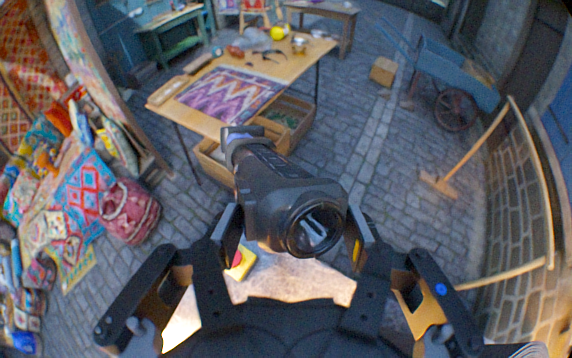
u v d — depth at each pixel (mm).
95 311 932
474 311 828
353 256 99
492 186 1254
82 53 625
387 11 4831
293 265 444
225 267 101
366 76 2189
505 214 948
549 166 491
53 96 1294
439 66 1357
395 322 355
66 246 1143
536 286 357
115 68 2022
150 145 1187
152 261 75
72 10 313
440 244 1160
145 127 1860
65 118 1482
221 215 118
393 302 381
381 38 3036
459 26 2816
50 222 1072
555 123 377
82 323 851
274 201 99
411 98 1991
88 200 1295
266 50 1001
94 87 1024
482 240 1113
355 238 99
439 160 1530
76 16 354
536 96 670
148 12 1912
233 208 118
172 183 1492
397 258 81
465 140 1670
